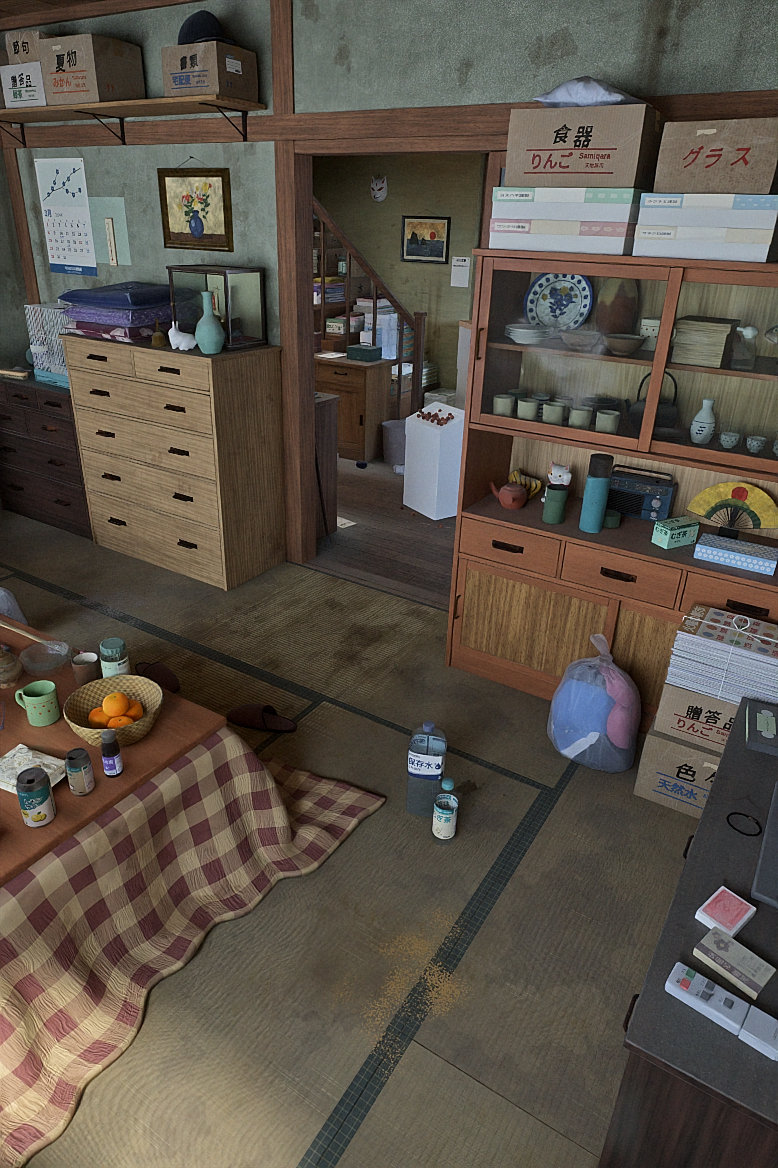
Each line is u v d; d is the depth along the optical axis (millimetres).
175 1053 1557
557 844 2116
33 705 1880
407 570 3746
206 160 3222
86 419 3578
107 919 1684
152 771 1782
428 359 6116
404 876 1996
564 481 2693
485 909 1907
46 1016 1526
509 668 2790
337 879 1980
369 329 5723
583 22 2296
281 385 3427
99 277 3831
